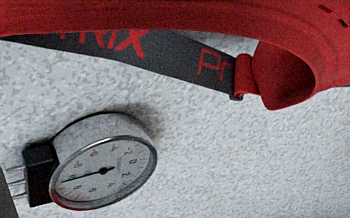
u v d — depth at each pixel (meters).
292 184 0.405
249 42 0.283
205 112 0.308
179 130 0.310
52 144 0.272
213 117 0.314
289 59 0.251
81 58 0.247
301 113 0.346
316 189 0.425
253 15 0.161
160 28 0.152
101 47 0.237
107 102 0.273
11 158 0.274
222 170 0.356
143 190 0.337
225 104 0.310
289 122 0.347
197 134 0.319
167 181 0.340
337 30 0.180
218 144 0.334
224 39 0.274
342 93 0.348
